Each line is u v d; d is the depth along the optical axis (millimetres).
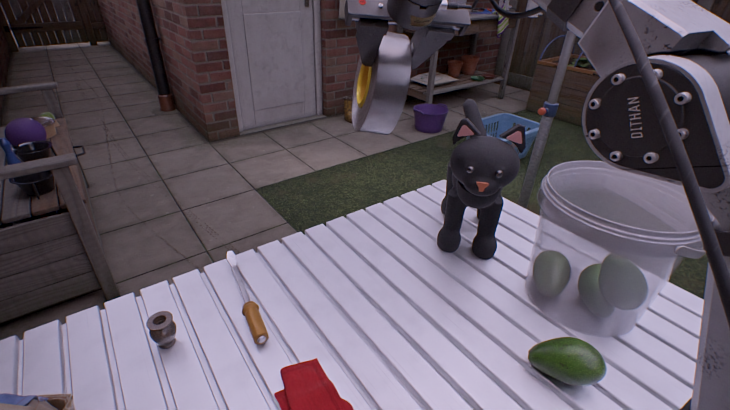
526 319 597
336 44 3374
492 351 547
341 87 3598
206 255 1902
